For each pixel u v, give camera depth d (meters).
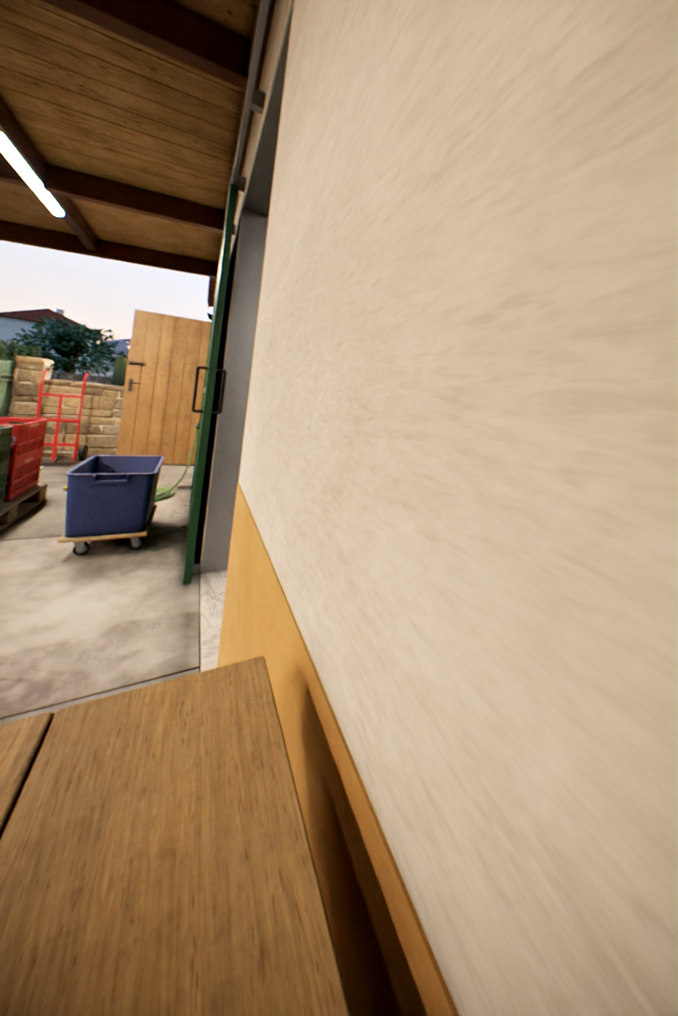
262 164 1.641
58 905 0.149
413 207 0.229
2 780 0.192
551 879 0.107
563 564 0.114
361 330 0.284
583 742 0.103
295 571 0.373
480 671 0.140
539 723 0.116
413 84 0.248
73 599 1.632
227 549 2.044
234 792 0.198
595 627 0.104
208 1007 0.128
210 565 2.000
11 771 0.197
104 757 0.209
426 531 0.180
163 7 1.630
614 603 0.100
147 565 2.002
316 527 0.330
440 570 0.168
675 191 0.097
